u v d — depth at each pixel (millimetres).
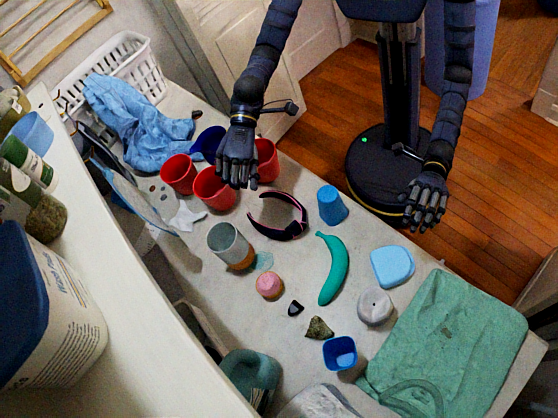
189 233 959
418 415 555
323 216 832
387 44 1137
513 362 549
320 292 734
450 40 784
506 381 536
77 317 290
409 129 1482
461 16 719
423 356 611
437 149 733
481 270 1463
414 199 623
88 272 383
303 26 2249
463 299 639
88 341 296
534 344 550
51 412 296
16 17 1026
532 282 1224
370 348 666
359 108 2214
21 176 374
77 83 1326
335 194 768
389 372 614
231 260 783
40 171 467
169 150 1090
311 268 801
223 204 925
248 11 1576
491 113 1885
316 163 2083
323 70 2522
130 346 316
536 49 2040
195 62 1695
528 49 2062
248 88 711
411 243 761
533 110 1778
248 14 1584
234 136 702
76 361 289
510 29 2223
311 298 763
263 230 848
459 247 1558
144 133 1146
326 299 727
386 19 856
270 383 631
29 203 381
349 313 719
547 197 1509
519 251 1436
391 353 631
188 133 1158
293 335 730
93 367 313
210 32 1473
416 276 714
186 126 1134
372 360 635
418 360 610
